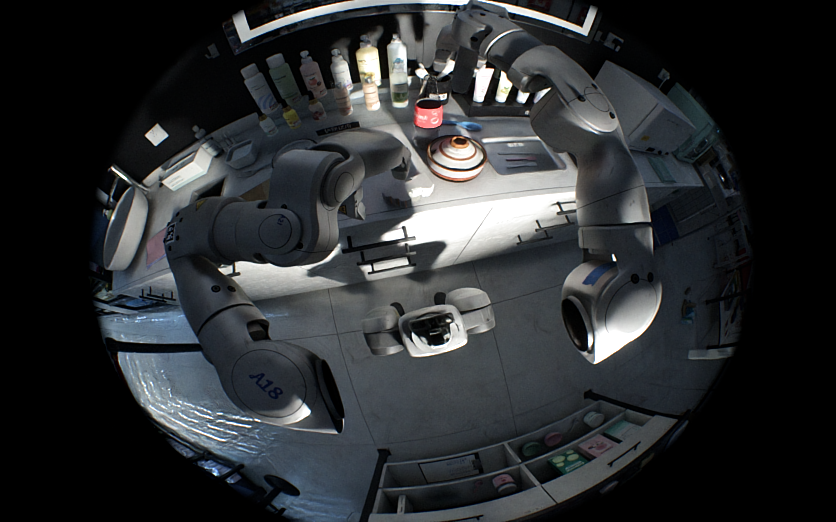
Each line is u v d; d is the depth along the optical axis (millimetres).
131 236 343
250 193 461
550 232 938
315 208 147
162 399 801
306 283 933
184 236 137
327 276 885
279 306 1199
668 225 1254
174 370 961
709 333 1073
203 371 1009
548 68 115
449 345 418
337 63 370
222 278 153
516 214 622
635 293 120
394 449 946
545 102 142
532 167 498
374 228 524
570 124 135
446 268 1290
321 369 140
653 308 118
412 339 434
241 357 114
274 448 870
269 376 112
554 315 1212
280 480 723
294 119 448
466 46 150
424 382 1095
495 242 904
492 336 1177
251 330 144
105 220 375
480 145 459
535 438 820
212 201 147
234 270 501
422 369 1119
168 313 1115
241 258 154
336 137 206
